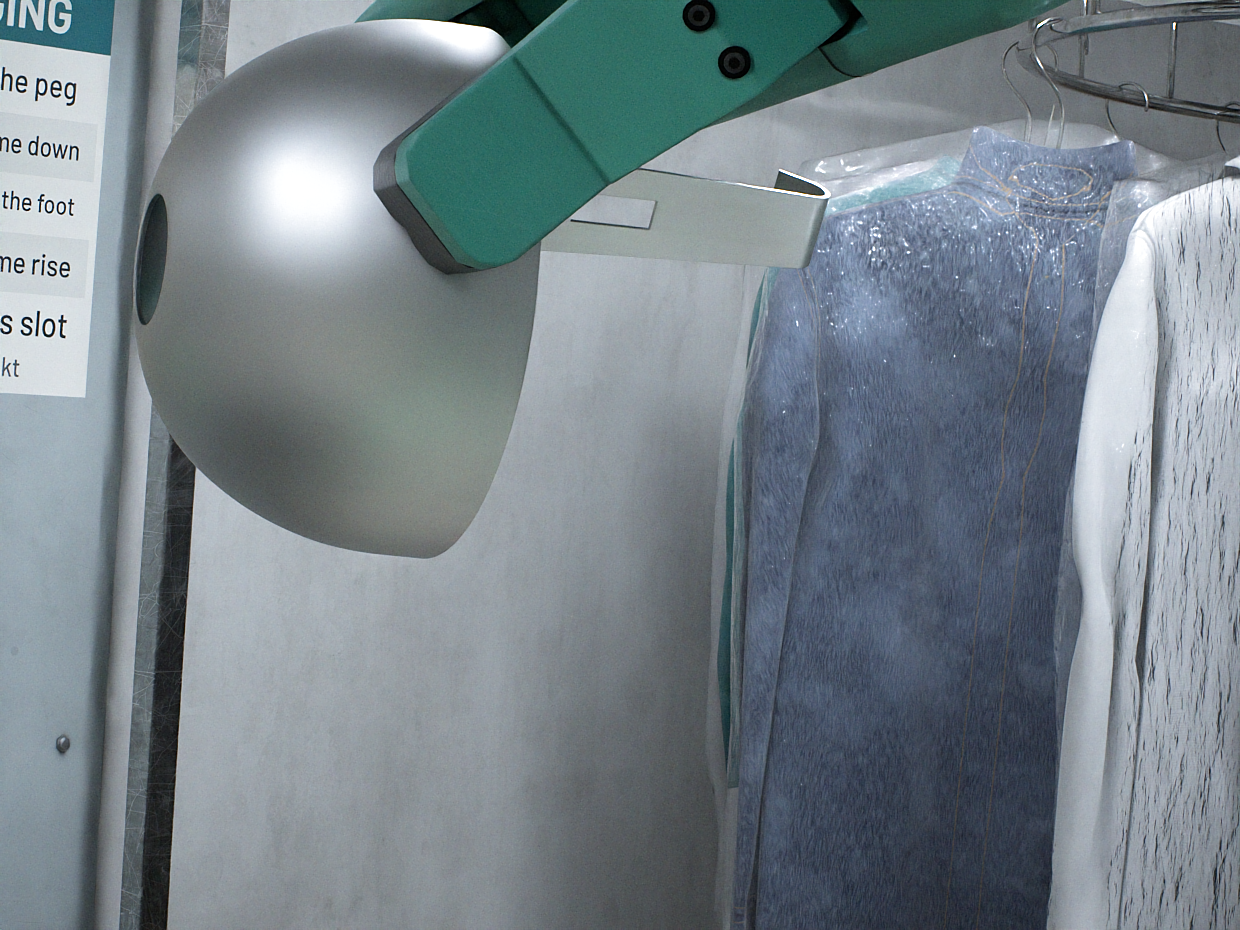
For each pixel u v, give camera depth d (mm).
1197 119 3750
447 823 2880
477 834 2910
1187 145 3736
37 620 2487
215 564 2649
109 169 2509
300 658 2730
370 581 2786
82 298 2498
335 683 2763
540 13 418
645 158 335
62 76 2466
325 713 2756
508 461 2906
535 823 2968
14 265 2445
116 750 2582
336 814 2775
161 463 2459
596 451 2995
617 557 3028
